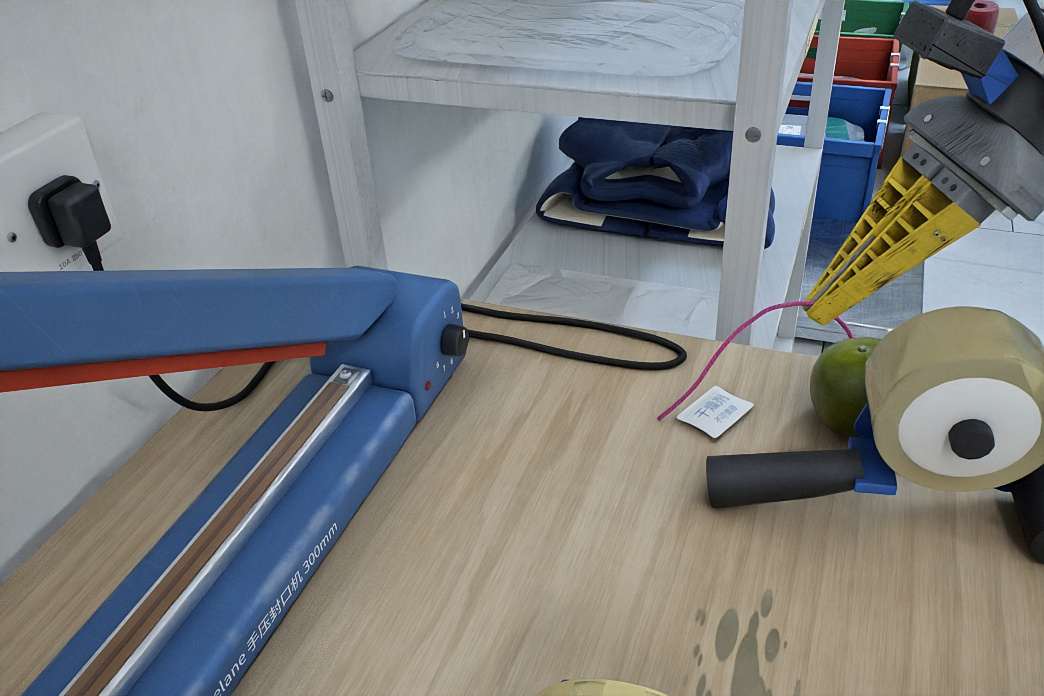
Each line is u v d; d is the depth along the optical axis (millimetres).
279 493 566
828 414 624
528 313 794
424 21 864
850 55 2819
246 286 487
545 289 1241
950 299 2089
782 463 571
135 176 657
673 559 565
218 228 753
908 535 570
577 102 761
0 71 542
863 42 2786
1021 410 486
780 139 2248
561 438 661
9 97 550
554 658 512
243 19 739
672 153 1327
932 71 2381
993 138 541
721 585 547
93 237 550
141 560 536
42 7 561
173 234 704
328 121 824
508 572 564
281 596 524
